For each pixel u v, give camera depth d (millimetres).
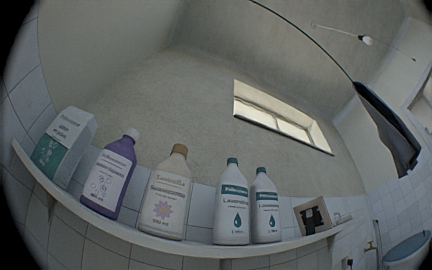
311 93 1606
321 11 841
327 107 1740
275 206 357
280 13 961
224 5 945
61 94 218
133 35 536
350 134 1525
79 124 230
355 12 690
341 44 1050
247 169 571
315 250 391
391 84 872
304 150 881
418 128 463
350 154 1433
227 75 1150
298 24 1014
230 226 267
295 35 1109
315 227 344
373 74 1168
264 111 1371
